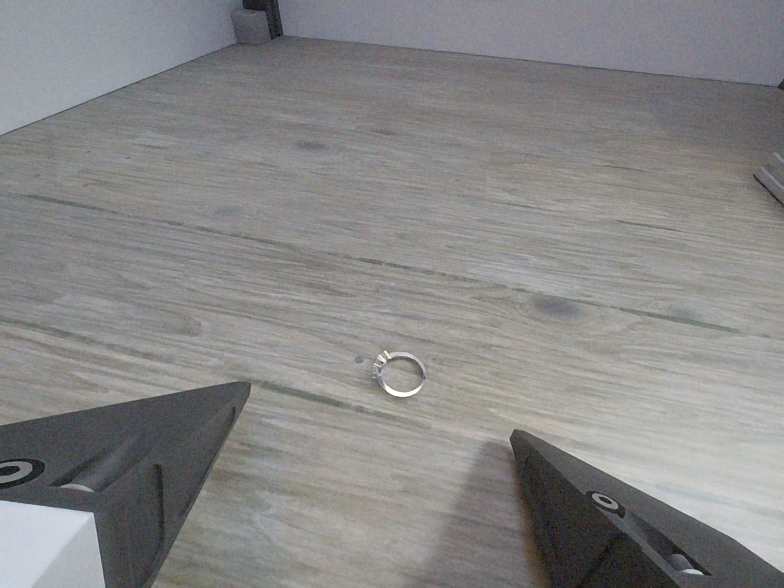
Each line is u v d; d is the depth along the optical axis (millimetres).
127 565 57
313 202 228
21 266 177
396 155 280
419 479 116
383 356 144
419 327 160
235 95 361
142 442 68
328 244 199
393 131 313
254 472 115
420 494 113
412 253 196
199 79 392
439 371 145
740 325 169
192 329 154
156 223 206
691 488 117
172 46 411
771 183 261
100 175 241
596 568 75
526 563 102
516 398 138
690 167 286
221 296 169
